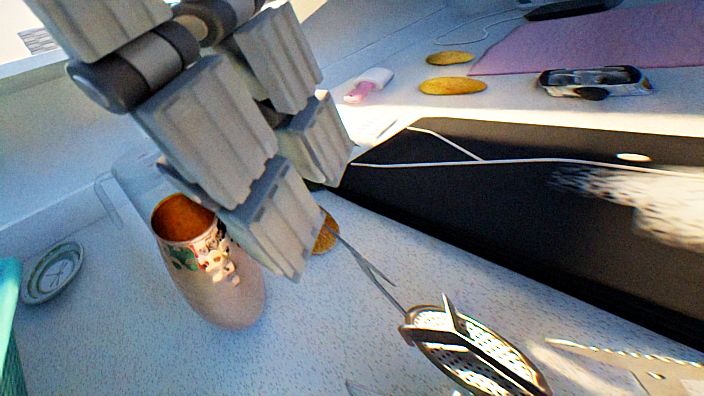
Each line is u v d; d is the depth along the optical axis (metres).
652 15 0.448
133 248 0.318
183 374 0.175
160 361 0.188
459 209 0.200
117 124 0.490
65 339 0.230
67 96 0.482
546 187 0.193
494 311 0.154
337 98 0.576
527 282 0.162
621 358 0.088
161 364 0.186
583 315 0.140
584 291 0.142
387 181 0.253
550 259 0.150
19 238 0.377
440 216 0.199
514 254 0.163
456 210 0.200
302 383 0.152
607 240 0.150
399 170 0.262
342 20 0.784
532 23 0.613
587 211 0.168
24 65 0.252
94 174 0.450
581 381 0.121
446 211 0.202
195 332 0.199
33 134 0.444
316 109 0.051
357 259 0.155
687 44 0.336
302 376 0.155
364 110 0.473
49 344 0.231
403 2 0.913
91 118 0.480
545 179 0.199
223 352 0.180
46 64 0.258
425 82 0.451
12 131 0.437
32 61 0.255
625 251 0.143
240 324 0.176
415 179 0.243
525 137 0.248
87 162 0.453
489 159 0.236
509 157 0.231
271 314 0.193
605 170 0.191
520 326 0.144
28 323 0.261
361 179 0.268
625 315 0.134
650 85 0.285
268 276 0.223
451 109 0.379
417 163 0.263
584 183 0.186
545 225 0.169
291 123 0.050
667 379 0.084
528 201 0.188
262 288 0.191
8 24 0.497
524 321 0.146
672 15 0.424
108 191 0.431
